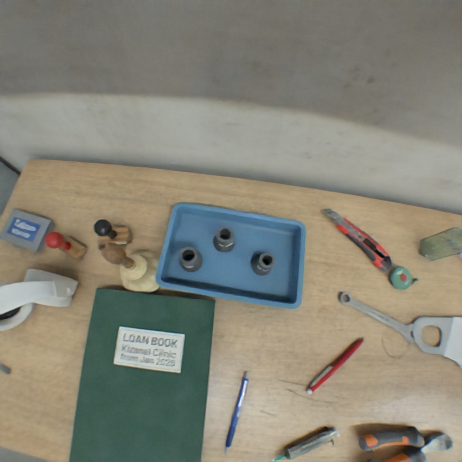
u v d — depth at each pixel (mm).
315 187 488
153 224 437
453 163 331
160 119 360
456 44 181
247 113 327
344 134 332
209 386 346
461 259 416
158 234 430
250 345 368
